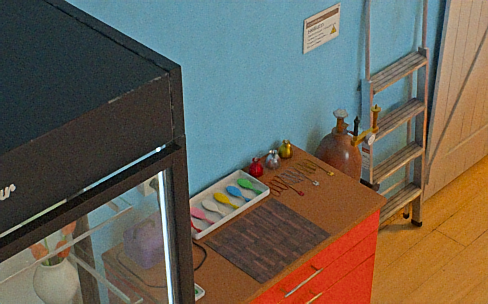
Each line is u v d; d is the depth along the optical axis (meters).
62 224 2.044
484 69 4.660
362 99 3.979
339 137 3.760
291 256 3.210
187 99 3.208
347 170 3.784
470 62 4.513
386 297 4.288
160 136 2.205
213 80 3.265
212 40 3.168
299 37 3.521
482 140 4.986
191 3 3.014
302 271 3.287
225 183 3.539
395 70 4.046
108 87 2.079
